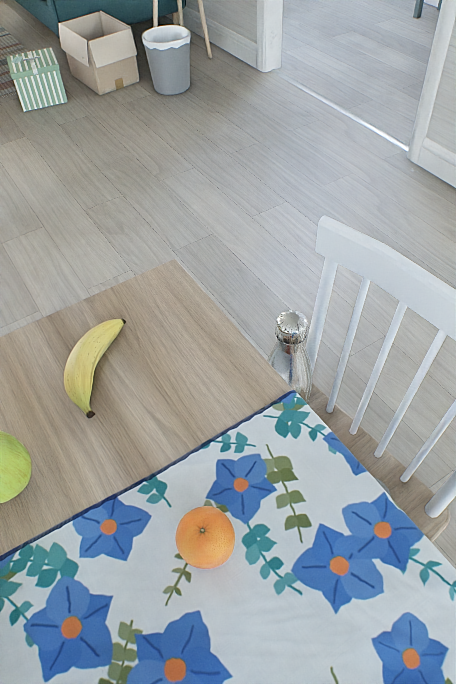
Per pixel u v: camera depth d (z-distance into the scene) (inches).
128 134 103.40
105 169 95.76
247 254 79.17
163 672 19.74
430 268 75.56
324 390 63.07
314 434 25.85
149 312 31.74
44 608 21.37
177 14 133.12
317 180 90.57
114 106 111.21
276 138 99.93
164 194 89.92
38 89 109.64
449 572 21.46
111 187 92.00
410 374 63.97
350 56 122.08
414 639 20.05
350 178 90.55
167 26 110.22
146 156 97.91
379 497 23.61
